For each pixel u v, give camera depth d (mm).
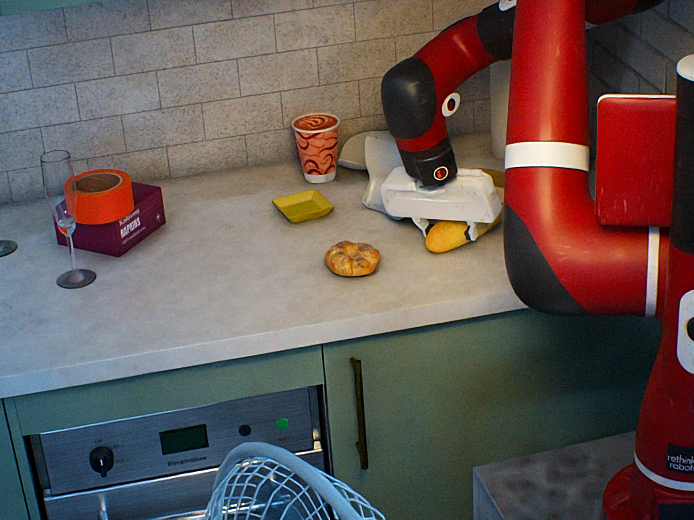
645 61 2305
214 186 2495
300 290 2122
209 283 2166
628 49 2370
